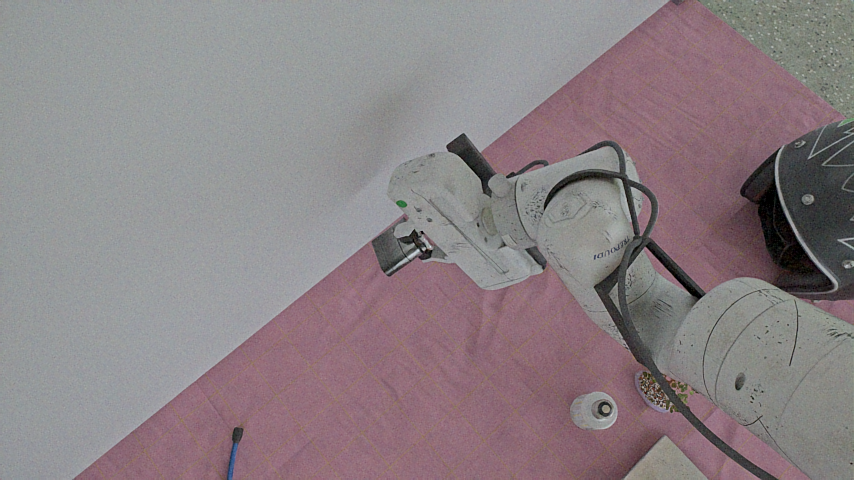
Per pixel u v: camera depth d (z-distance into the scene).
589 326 0.881
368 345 0.872
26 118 0.352
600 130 0.991
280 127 0.537
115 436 0.804
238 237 0.633
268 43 0.446
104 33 0.346
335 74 0.535
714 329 0.338
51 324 0.519
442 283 0.903
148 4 0.352
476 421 0.836
